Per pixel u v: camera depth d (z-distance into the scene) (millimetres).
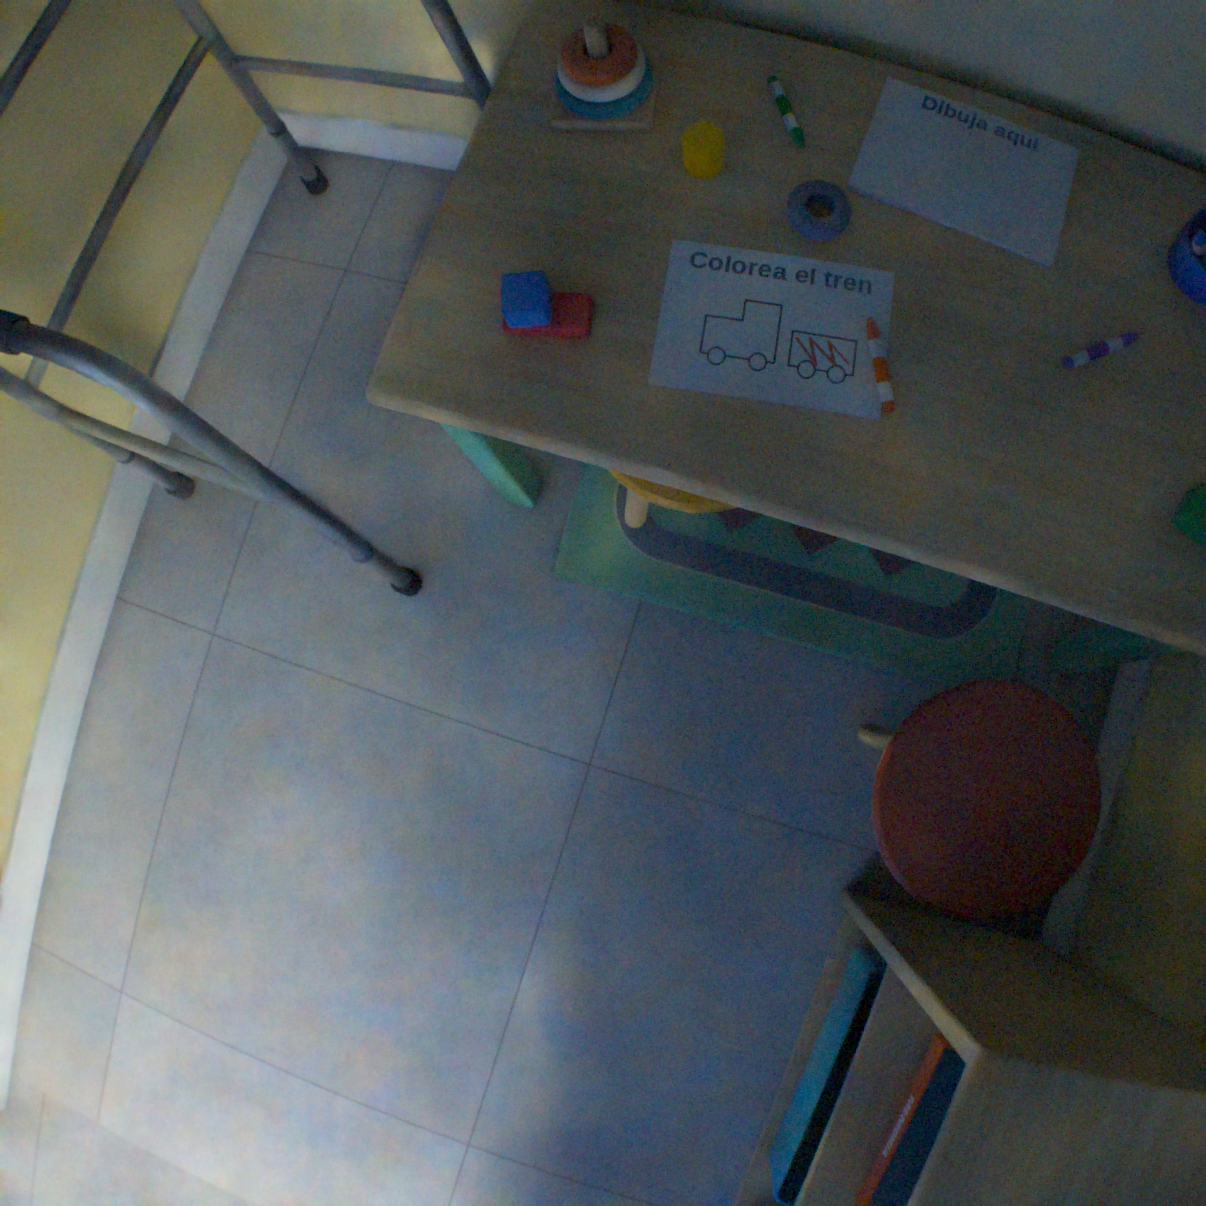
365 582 1485
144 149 1083
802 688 1420
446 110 1383
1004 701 1100
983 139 929
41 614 1344
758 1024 1367
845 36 973
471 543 1480
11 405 1151
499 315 948
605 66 890
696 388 924
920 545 893
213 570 1507
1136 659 1134
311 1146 1389
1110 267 909
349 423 1517
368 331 1533
